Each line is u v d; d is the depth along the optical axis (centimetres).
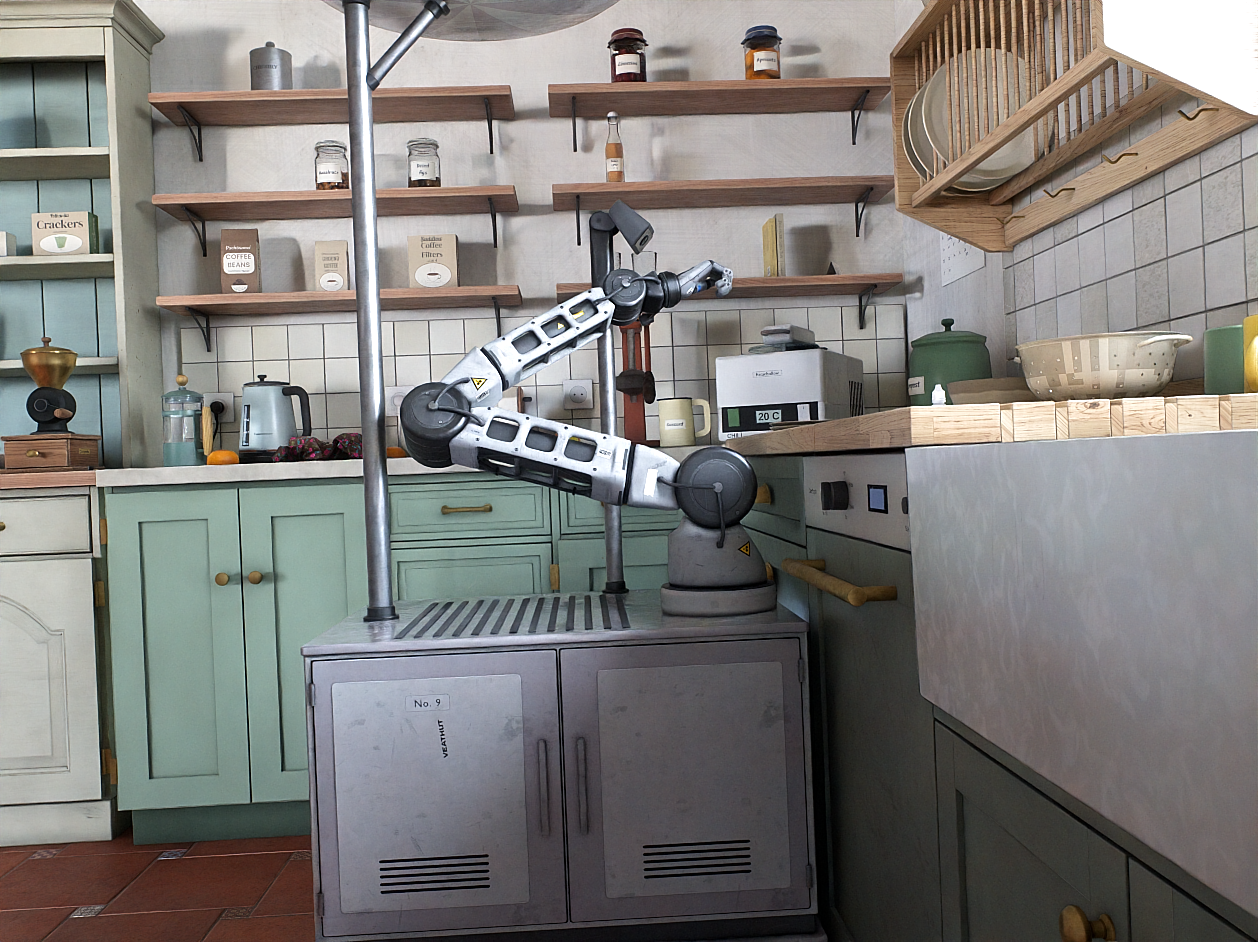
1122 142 192.3
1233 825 56.5
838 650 159.1
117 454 307.6
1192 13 146.9
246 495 254.1
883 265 322.0
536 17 191.4
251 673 254.2
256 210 300.4
